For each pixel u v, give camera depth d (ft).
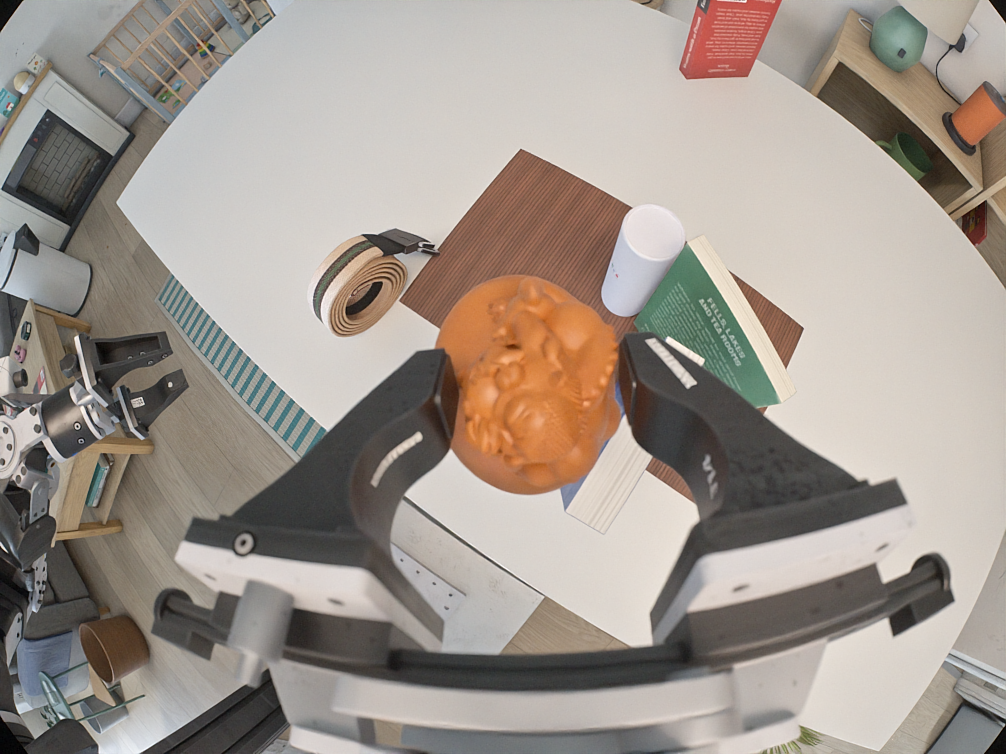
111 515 4.275
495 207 1.572
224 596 0.214
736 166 1.521
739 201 1.497
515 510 1.413
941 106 1.375
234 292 1.665
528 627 3.616
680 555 0.203
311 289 1.262
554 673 0.190
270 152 1.778
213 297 1.677
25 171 3.522
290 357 1.582
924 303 1.336
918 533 1.190
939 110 1.373
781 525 0.170
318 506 0.255
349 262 1.238
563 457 0.342
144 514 4.207
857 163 1.468
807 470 0.222
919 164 1.942
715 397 0.291
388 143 1.694
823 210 1.454
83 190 5.124
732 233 1.480
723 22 1.227
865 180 1.452
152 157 1.951
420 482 1.459
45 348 3.395
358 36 1.871
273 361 1.588
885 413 1.301
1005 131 0.992
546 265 1.516
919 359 1.307
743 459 0.241
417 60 1.774
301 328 1.595
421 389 0.344
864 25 1.505
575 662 0.191
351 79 1.802
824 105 1.532
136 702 3.780
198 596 3.965
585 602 1.339
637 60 1.653
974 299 1.289
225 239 1.721
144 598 4.034
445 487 1.448
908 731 2.559
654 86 1.619
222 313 1.656
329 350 1.567
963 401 1.238
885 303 1.364
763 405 0.832
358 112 1.750
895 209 1.414
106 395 0.721
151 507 4.207
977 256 1.312
